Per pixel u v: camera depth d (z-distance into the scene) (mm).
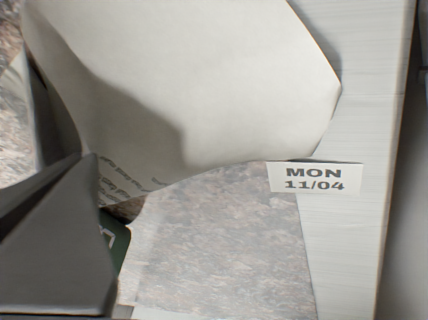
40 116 179
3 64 222
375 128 206
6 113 258
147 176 201
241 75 185
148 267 424
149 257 402
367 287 357
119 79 181
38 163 120
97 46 173
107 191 201
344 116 204
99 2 166
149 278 451
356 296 378
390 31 162
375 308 396
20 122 262
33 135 114
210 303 477
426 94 676
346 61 178
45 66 164
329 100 183
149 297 507
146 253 395
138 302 535
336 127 211
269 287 400
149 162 196
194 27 173
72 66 173
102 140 190
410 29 162
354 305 396
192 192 288
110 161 196
